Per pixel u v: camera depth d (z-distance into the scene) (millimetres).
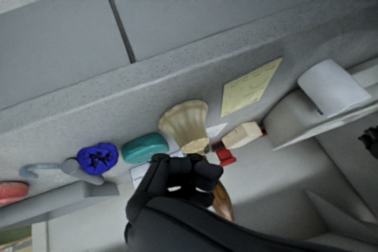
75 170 215
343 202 473
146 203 54
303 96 254
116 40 176
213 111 237
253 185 518
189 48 145
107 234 521
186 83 154
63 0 217
